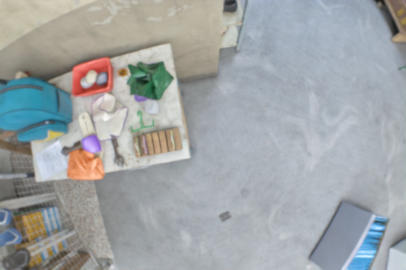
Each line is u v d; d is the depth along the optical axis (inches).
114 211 66.04
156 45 43.63
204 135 68.58
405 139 67.68
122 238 64.99
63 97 35.03
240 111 69.31
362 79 70.45
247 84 70.25
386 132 68.12
